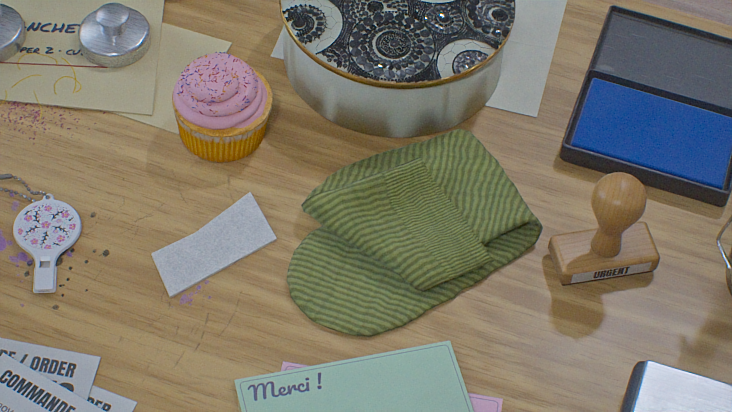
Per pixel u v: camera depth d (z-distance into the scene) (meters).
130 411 0.857
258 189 0.961
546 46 1.048
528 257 0.938
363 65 0.950
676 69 1.038
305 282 0.912
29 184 0.955
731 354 0.900
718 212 0.966
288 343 0.892
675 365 0.894
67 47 1.025
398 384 0.874
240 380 0.870
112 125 0.988
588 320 0.911
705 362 0.896
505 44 1.047
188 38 1.036
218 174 0.967
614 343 0.902
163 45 1.031
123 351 0.883
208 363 0.881
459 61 0.958
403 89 0.955
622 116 0.994
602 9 1.074
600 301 0.920
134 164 0.969
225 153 0.964
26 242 0.919
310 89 0.990
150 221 0.942
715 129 0.991
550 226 0.953
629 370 0.891
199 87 0.936
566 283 0.920
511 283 0.926
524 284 0.925
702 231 0.956
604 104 0.999
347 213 0.924
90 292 0.907
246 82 0.947
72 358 0.875
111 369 0.875
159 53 1.027
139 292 0.909
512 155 0.987
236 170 0.970
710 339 0.906
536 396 0.877
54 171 0.962
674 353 0.899
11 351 0.876
